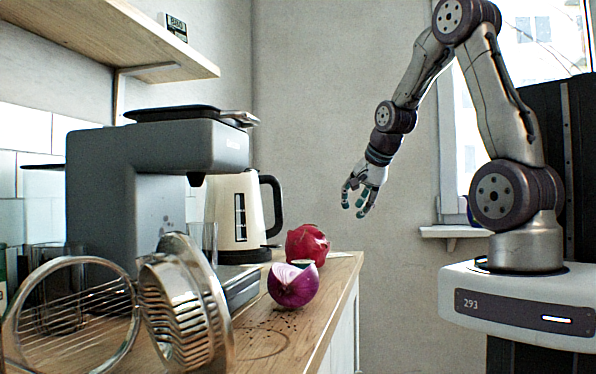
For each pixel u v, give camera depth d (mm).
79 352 388
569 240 614
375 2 1683
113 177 509
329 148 1715
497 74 586
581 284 450
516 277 511
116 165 508
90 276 514
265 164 1774
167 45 746
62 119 711
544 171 552
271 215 1764
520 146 544
